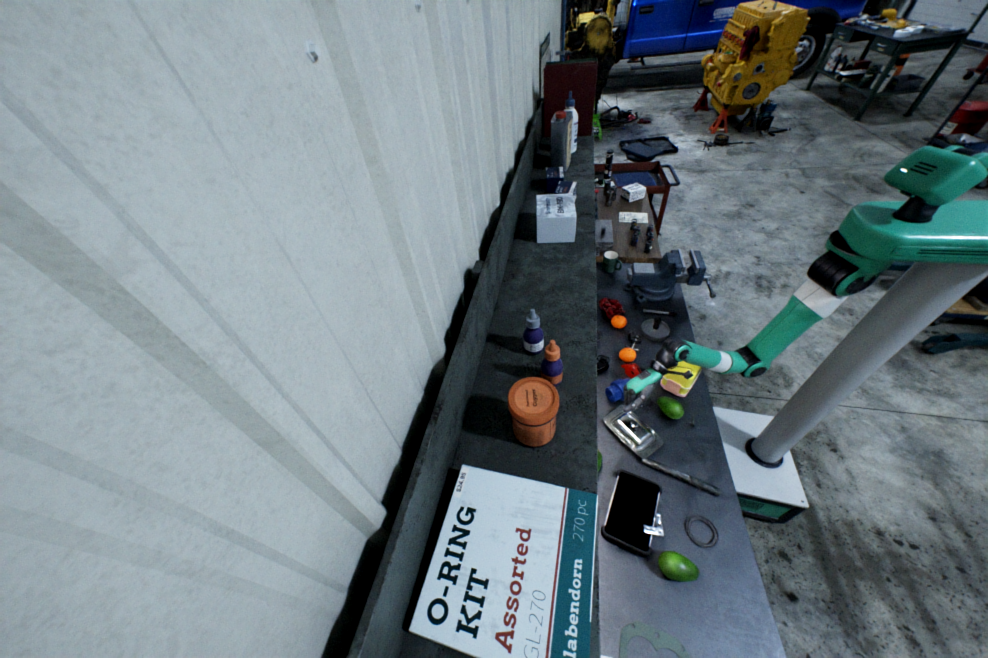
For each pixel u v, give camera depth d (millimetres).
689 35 6920
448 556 439
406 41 434
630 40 7127
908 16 8309
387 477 458
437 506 501
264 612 276
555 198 986
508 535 449
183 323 184
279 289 266
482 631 387
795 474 1738
